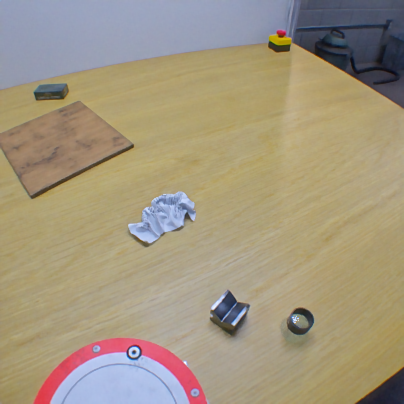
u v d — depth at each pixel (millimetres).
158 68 1047
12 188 616
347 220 577
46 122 775
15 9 811
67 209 579
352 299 460
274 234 551
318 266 504
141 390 180
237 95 915
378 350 401
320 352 402
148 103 869
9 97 906
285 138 763
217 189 628
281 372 384
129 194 612
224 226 562
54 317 427
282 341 415
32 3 822
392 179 667
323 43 2553
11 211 570
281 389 368
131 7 960
